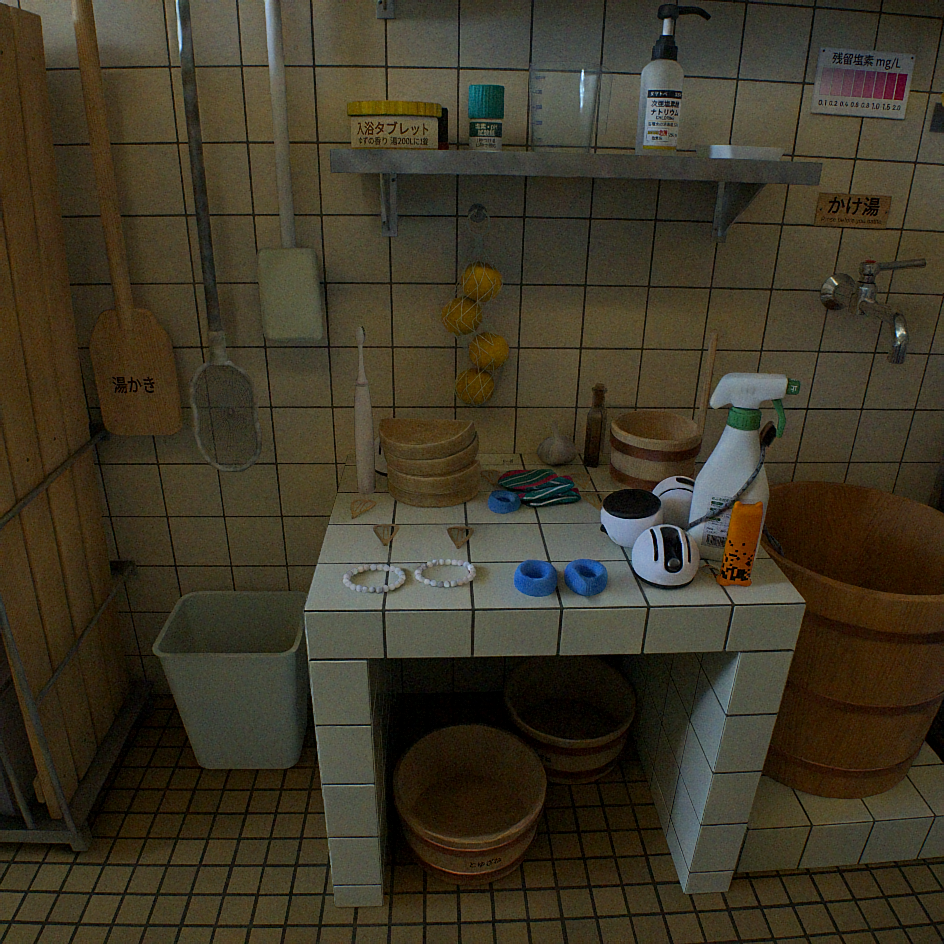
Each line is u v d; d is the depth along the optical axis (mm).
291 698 1170
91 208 1034
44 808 1086
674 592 844
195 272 1080
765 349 1171
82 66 913
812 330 1161
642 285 1121
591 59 988
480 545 937
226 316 1109
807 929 982
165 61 962
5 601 907
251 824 1136
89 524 1143
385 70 983
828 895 1030
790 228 1093
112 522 1244
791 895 1032
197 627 1276
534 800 1117
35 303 944
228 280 1087
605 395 1190
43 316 967
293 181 1035
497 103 922
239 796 1186
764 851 1049
